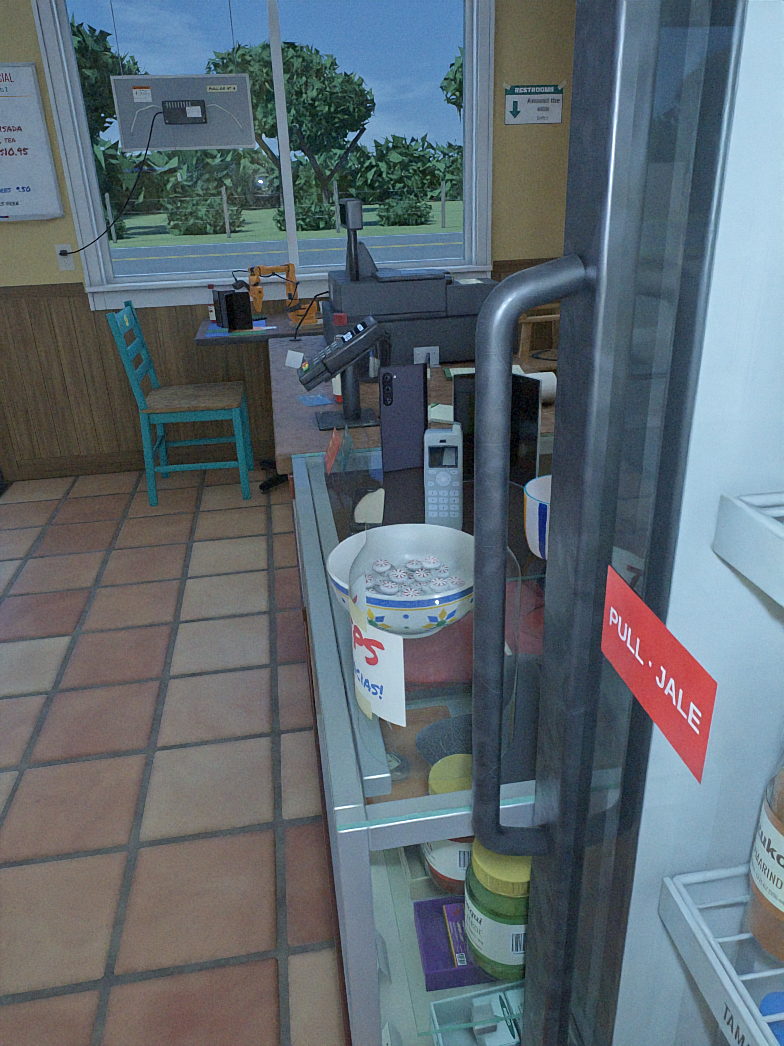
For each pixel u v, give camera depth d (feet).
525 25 11.243
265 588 9.001
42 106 10.628
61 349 11.978
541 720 1.584
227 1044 4.234
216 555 9.850
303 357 5.974
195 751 6.449
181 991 4.523
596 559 1.292
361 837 1.745
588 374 1.169
